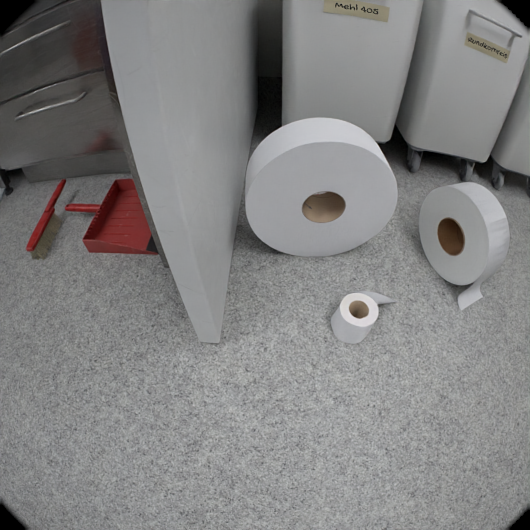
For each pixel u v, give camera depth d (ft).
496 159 2.801
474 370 1.801
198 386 1.792
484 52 1.763
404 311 2.108
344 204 1.991
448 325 2.028
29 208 2.820
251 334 2.011
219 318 1.888
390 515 1.276
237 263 2.353
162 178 0.939
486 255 1.745
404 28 1.808
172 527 1.242
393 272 2.315
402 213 2.721
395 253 2.429
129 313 2.081
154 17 0.550
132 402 1.701
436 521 1.198
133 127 0.786
